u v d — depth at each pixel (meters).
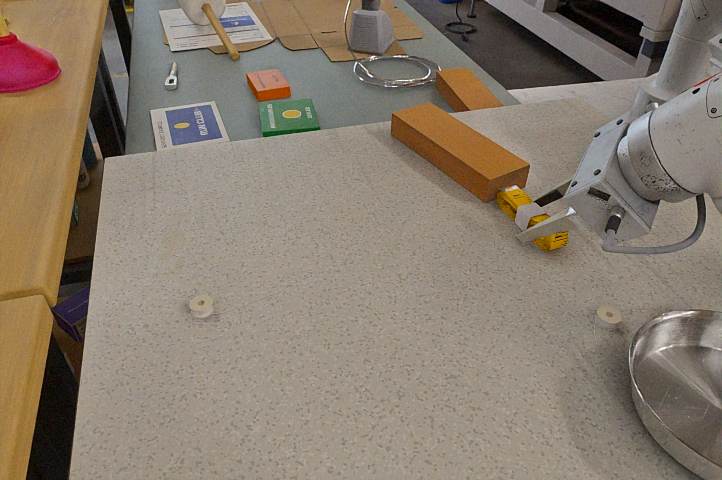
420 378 0.449
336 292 0.524
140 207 0.624
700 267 0.555
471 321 0.497
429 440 0.407
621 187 0.462
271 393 0.437
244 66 1.133
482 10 3.896
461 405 0.430
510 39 3.466
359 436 0.409
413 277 0.540
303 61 1.155
